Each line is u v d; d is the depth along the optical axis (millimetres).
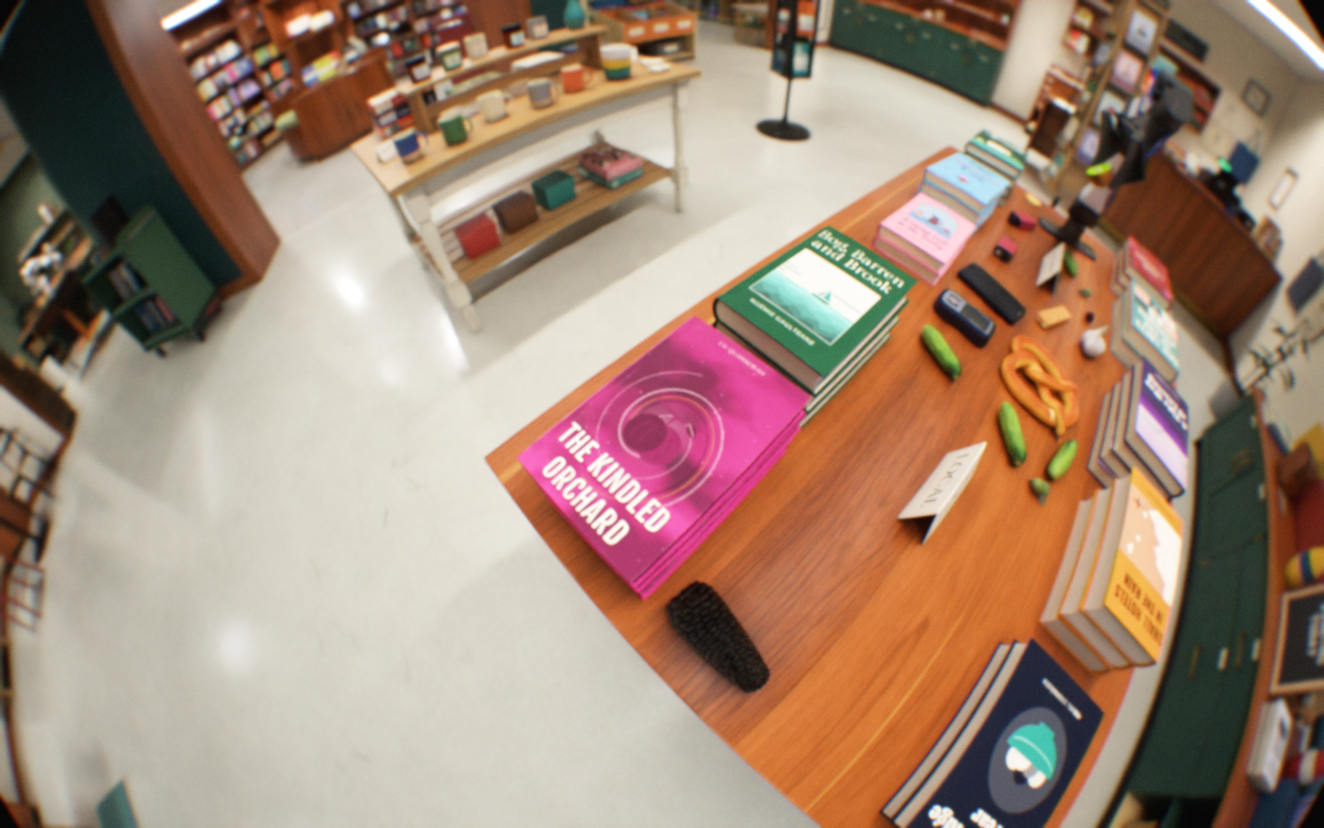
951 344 596
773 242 1903
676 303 1702
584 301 1730
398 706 947
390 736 894
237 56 2988
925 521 455
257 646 987
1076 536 407
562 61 1395
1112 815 485
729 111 2845
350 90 2878
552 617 1107
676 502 362
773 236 1929
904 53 3832
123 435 1511
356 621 1076
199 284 1753
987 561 420
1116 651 273
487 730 932
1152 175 1552
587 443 394
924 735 327
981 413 528
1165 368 481
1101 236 2177
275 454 1403
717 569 445
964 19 3081
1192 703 476
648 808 823
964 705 334
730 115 2795
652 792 848
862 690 364
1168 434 355
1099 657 296
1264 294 1033
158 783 544
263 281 2117
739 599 426
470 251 1553
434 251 1291
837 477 493
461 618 1100
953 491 404
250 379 1644
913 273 684
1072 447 456
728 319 505
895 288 496
